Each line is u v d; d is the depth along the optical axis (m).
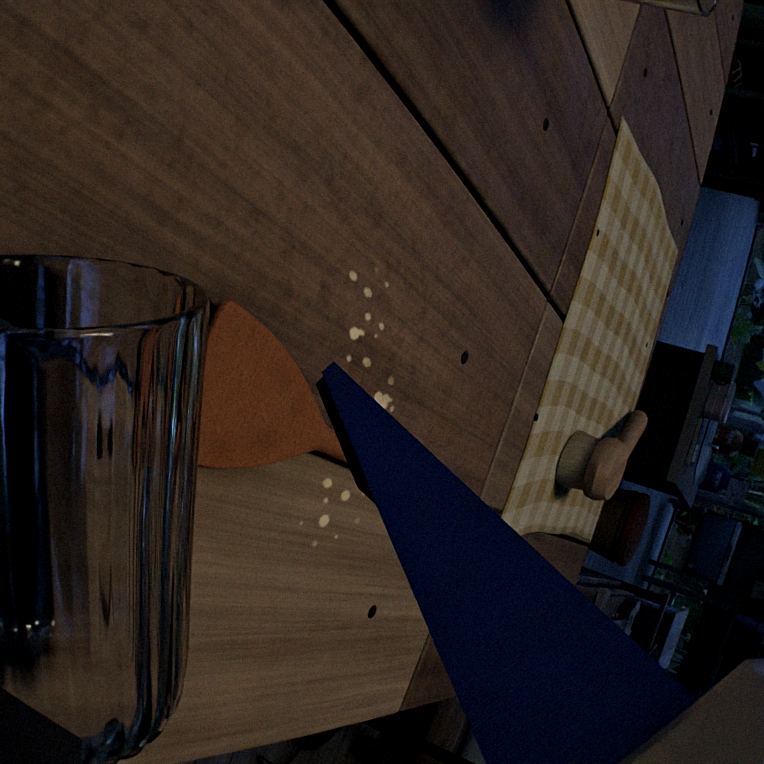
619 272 0.614
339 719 0.392
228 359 0.237
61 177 0.179
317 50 0.245
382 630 0.407
